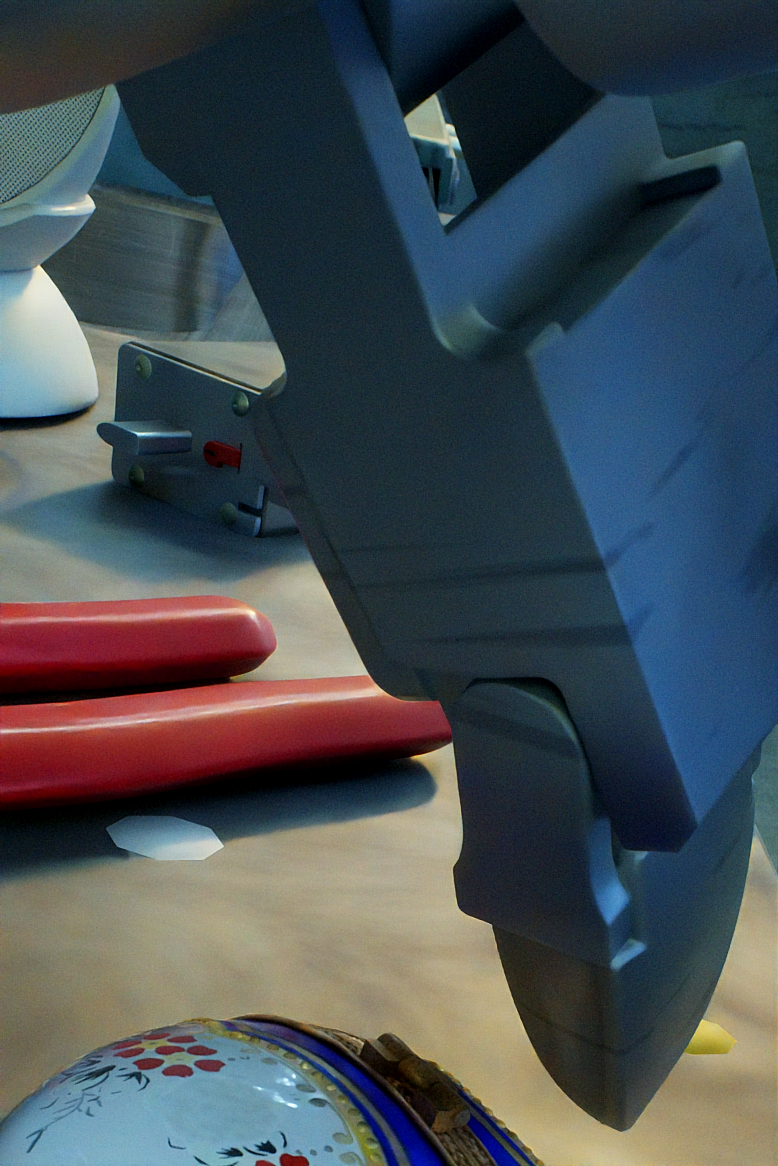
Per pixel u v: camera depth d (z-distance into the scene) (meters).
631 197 0.110
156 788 0.229
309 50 0.091
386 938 0.214
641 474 0.104
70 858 0.218
